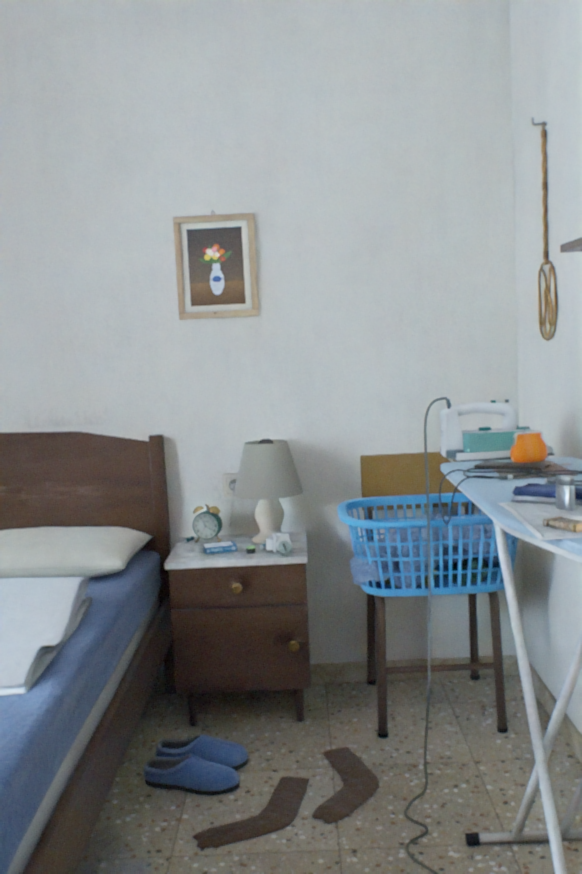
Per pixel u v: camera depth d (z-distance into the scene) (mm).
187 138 2875
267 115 2864
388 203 2891
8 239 2918
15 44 2849
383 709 2613
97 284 2931
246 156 2879
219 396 2967
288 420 2973
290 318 2936
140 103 2865
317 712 2824
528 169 2693
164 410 2974
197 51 2845
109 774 1977
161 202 2899
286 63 2846
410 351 2943
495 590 2526
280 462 2775
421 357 2945
